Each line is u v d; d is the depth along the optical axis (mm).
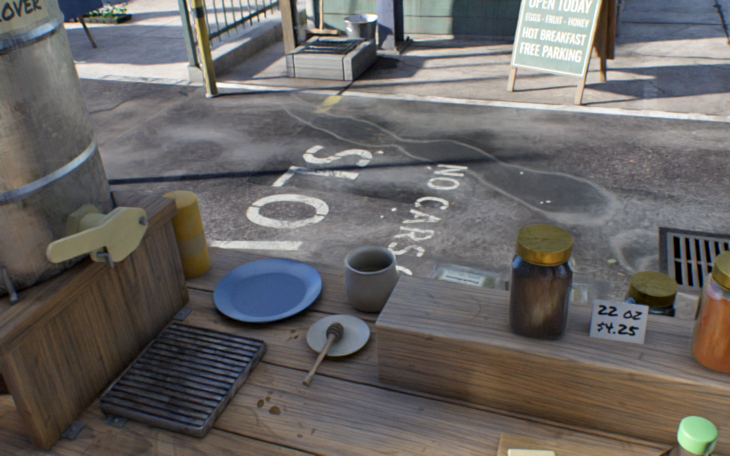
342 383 979
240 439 898
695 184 3240
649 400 824
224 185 3537
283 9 5051
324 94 4691
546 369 856
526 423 893
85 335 940
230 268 1260
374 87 4758
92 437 916
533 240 829
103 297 965
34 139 822
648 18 5927
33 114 813
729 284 745
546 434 875
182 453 883
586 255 2769
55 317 882
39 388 872
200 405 954
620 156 3556
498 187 3334
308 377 944
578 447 833
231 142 4039
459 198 3259
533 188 3303
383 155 3746
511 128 3970
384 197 3314
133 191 3540
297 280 1204
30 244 855
